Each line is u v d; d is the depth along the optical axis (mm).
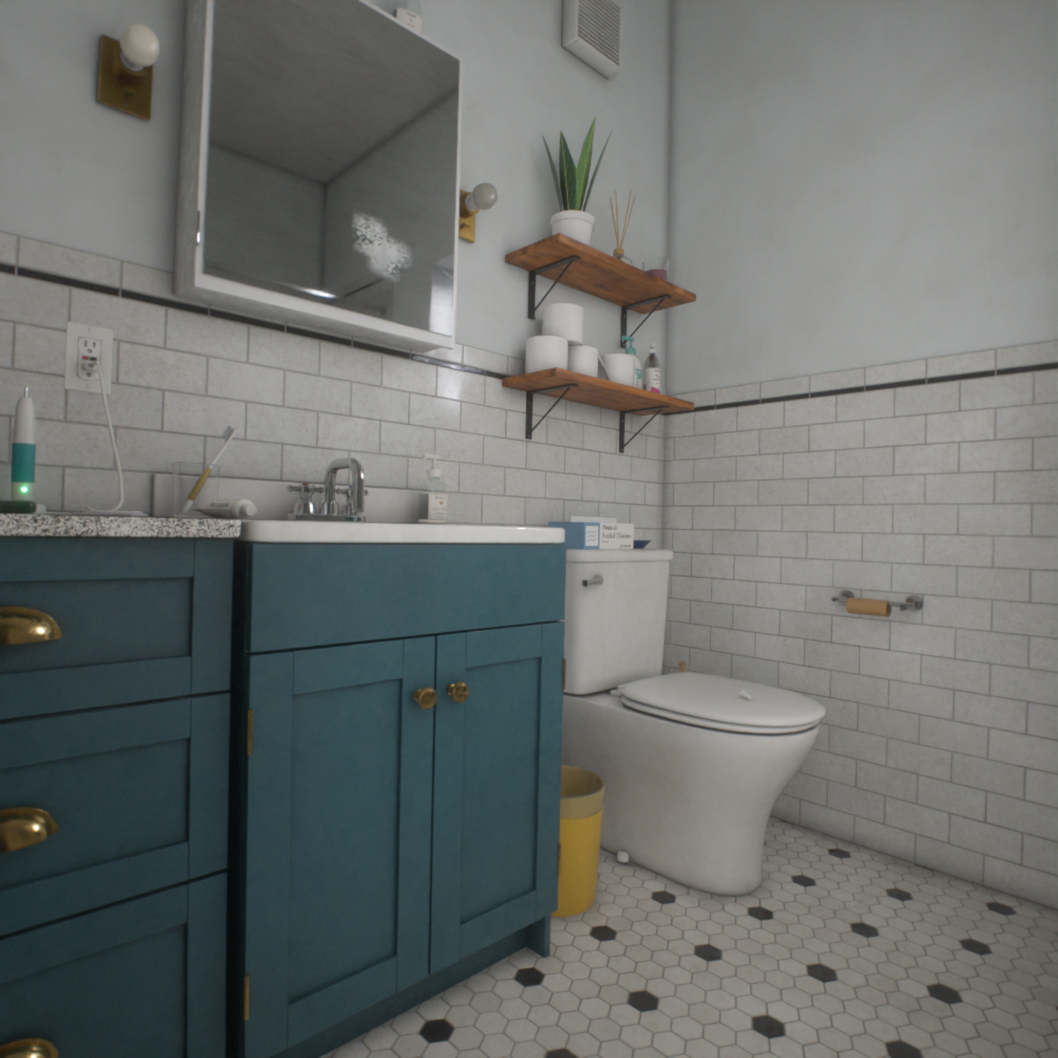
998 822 1584
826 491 1902
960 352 1669
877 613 1711
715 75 2188
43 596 769
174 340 1254
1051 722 1516
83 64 1147
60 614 780
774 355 2026
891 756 1761
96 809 806
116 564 813
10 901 741
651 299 2060
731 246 2137
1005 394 1596
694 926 1426
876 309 1817
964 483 1655
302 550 946
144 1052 841
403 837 1064
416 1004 1165
